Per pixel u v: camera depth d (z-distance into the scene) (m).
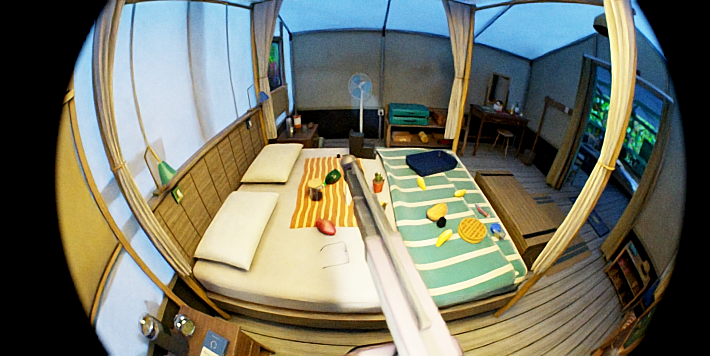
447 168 1.712
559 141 2.430
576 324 0.835
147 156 0.637
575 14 1.048
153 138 0.673
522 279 0.901
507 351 0.896
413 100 3.248
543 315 1.047
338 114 3.344
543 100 2.674
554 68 2.230
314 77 2.984
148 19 0.363
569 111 2.054
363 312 0.942
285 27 2.296
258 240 1.013
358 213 0.618
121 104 0.396
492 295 0.959
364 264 1.008
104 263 0.234
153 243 0.574
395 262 0.436
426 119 2.903
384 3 1.992
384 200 1.427
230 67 1.352
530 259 1.269
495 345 0.963
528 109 3.124
